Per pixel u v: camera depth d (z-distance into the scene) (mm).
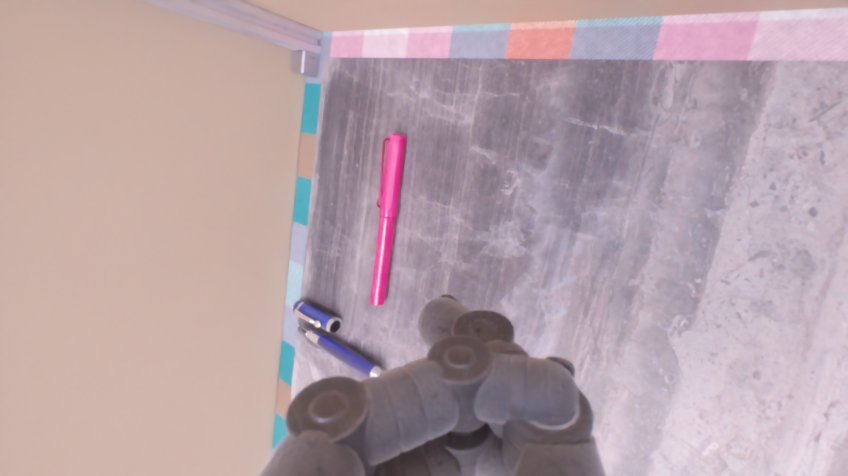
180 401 378
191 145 333
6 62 243
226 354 403
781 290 196
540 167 263
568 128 251
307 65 375
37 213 270
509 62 271
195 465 406
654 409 233
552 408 119
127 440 350
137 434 355
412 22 303
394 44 329
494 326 162
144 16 289
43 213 272
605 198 241
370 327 367
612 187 238
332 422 110
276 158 394
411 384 121
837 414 188
